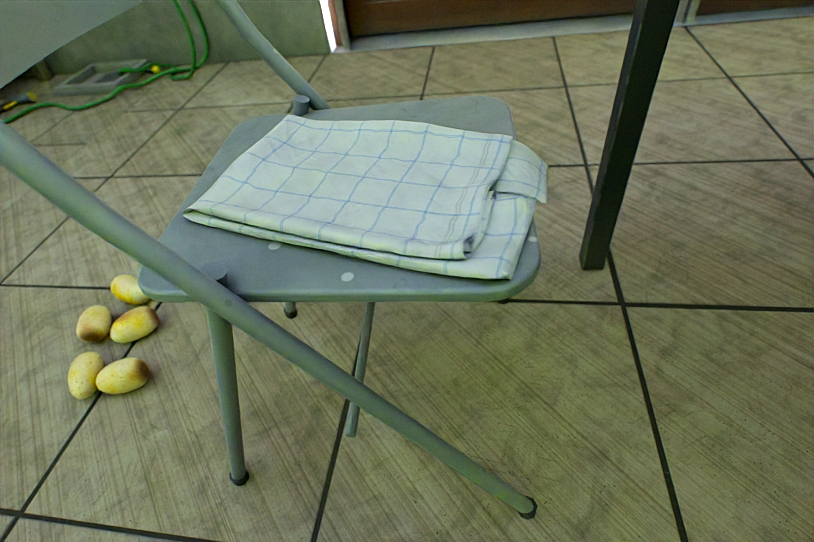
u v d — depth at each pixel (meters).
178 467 0.771
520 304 0.929
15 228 1.382
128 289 1.029
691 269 0.939
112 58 2.312
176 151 1.614
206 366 0.916
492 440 0.737
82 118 1.945
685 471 0.669
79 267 1.202
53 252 1.266
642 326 0.856
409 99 1.682
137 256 0.339
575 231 1.065
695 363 0.789
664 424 0.722
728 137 1.255
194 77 2.135
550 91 1.584
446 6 2.078
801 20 1.742
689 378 0.771
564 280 0.962
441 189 0.451
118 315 1.053
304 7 2.003
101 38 2.245
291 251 0.427
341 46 2.173
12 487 0.783
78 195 0.311
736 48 1.642
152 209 1.361
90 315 0.980
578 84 1.594
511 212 0.409
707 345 0.811
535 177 0.464
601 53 1.754
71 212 0.313
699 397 0.746
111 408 0.872
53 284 1.165
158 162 1.571
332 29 2.123
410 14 2.124
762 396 0.734
